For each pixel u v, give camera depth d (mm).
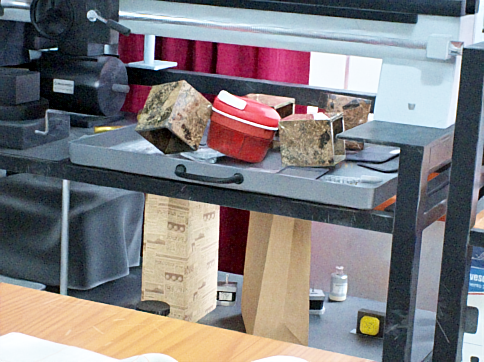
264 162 2279
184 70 2847
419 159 1916
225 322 2417
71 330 834
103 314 870
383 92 2127
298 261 2260
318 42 2177
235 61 2744
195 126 2238
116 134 2335
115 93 2600
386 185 2004
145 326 850
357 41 2119
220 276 2719
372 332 2364
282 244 2260
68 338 818
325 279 2876
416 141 1946
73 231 2517
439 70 2088
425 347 2340
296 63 2716
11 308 872
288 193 2015
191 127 2230
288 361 713
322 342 2335
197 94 2248
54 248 2531
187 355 799
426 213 2002
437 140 1979
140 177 2148
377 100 2131
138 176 2150
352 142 2397
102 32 2288
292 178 2004
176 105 2206
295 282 2267
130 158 2131
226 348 816
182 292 2343
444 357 1944
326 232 2852
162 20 2274
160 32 2309
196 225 2387
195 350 809
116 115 2650
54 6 2306
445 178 2262
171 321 863
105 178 2180
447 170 2336
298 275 2263
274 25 2207
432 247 2747
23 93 2339
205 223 2414
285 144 2232
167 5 2292
